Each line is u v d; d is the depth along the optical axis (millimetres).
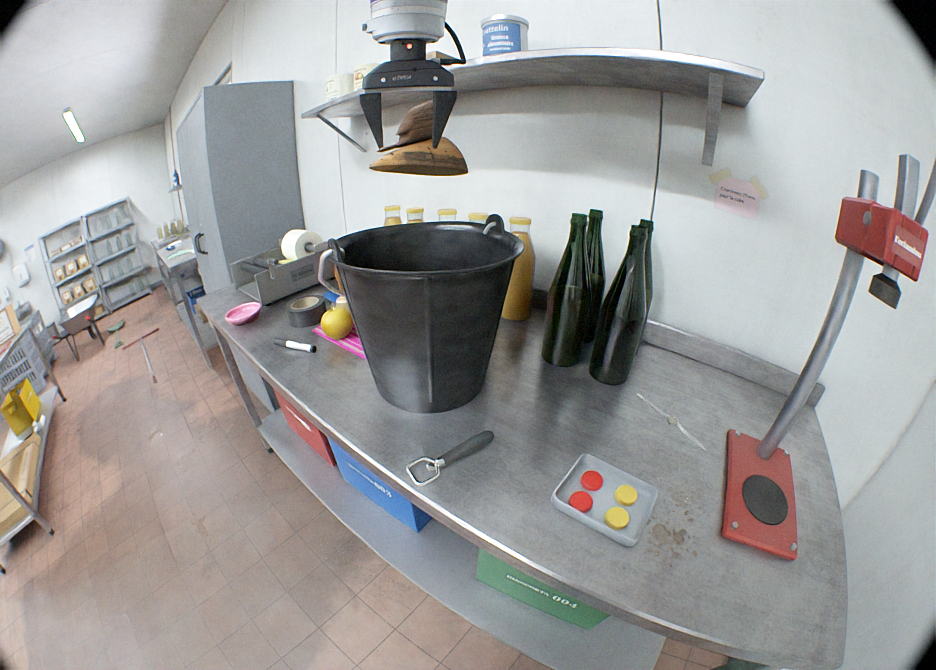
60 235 2433
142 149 3201
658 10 367
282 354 718
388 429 524
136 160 3197
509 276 471
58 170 1963
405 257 636
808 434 426
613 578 299
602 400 575
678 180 553
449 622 902
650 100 499
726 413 517
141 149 3184
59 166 1949
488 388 614
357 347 736
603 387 608
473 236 605
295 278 1006
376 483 1017
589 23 467
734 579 253
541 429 520
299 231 1090
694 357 678
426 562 941
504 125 732
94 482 1105
